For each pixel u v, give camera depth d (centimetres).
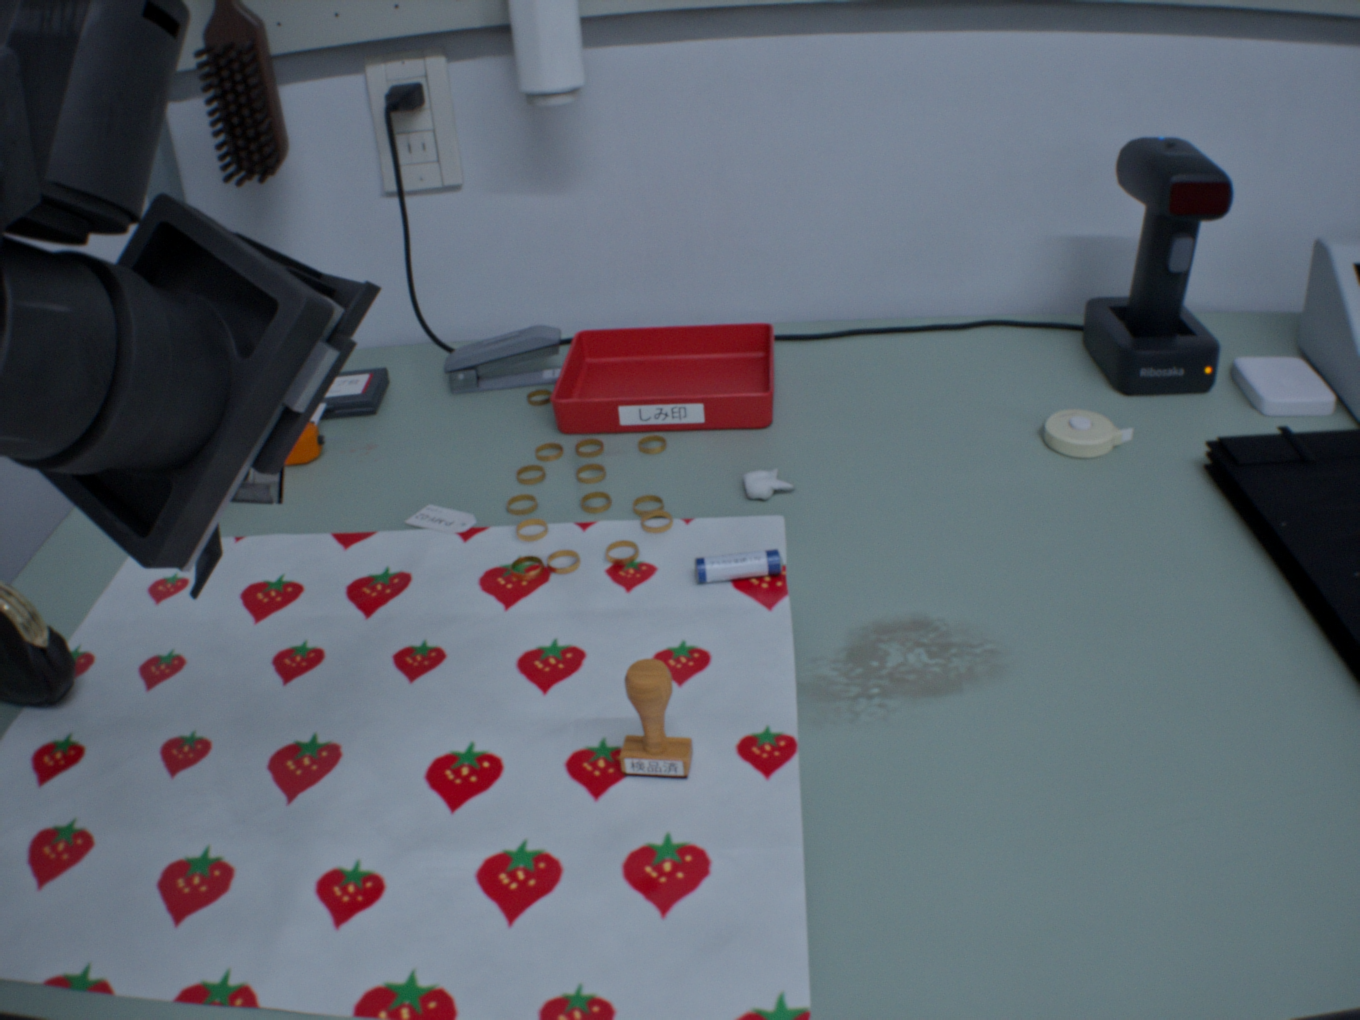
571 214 98.4
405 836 52.7
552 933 47.4
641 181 96.5
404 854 51.6
